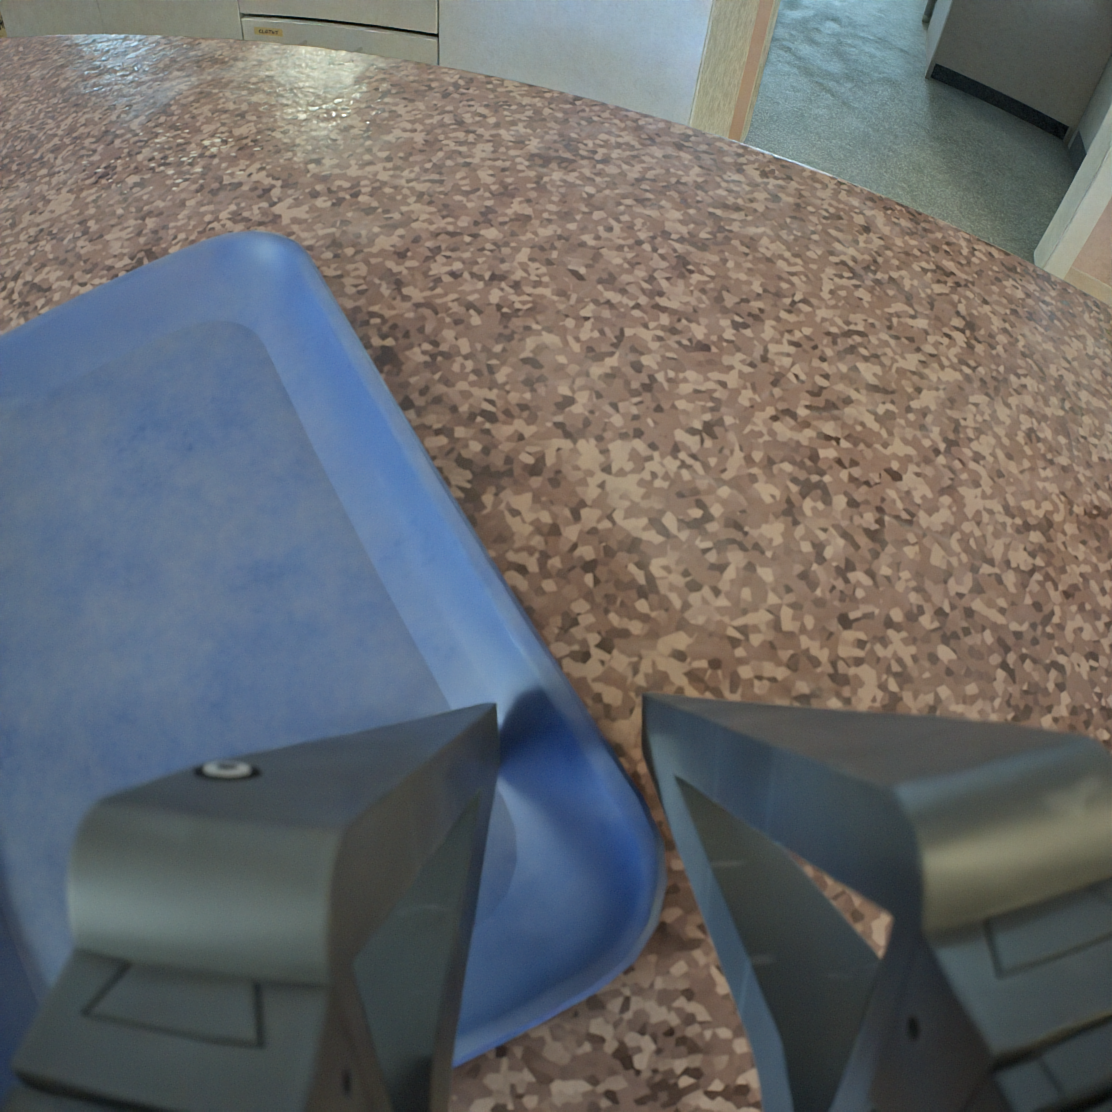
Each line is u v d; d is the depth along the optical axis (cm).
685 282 18.6
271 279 16.7
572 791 11.6
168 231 18.8
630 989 10.8
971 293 19.7
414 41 132.3
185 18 140.6
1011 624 14.5
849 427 16.7
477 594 12.8
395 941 8.0
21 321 16.9
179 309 16.4
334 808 5.3
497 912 11.0
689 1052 10.3
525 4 118.8
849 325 18.4
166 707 12.1
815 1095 6.3
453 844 9.4
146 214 19.1
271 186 19.8
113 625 12.7
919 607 14.6
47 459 14.4
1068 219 159.3
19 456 14.4
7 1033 8.5
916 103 220.1
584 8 115.9
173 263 16.2
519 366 16.9
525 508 15.1
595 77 127.0
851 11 260.9
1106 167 141.3
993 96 228.1
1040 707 13.6
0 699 11.8
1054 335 19.3
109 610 12.9
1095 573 15.3
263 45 24.7
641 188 20.5
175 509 14.0
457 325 17.4
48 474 14.2
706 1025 10.6
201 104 22.3
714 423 16.4
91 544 13.5
